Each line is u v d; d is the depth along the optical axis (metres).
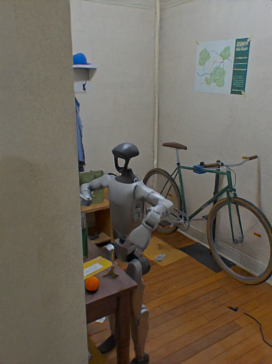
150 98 3.722
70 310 0.908
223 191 2.647
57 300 0.878
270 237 2.327
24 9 0.668
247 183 2.868
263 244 2.823
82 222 1.555
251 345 2.143
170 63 3.485
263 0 2.478
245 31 2.651
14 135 0.717
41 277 0.836
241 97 2.783
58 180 0.797
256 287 2.743
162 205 1.444
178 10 3.262
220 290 2.703
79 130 3.213
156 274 2.924
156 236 3.634
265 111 2.609
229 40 2.795
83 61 3.013
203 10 2.989
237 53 2.746
